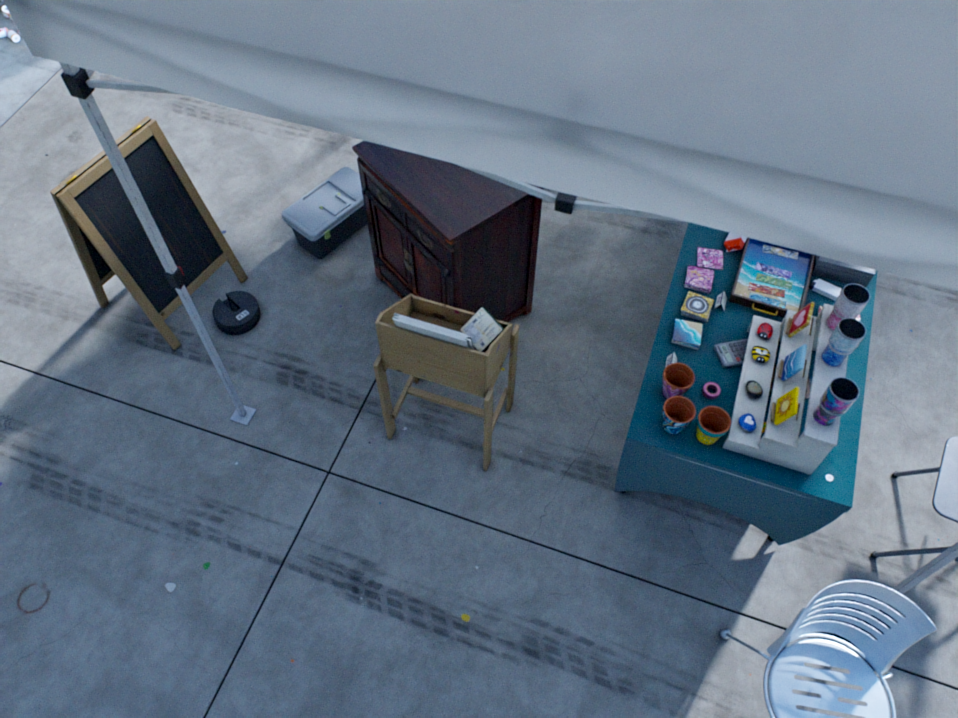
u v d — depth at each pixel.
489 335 3.122
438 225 3.170
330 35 1.775
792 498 2.761
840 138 1.578
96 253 3.723
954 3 1.615
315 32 1.781
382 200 3.494
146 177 3.504
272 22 1.801
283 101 1.886
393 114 1.799
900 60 1.617
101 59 1.997
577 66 1.702
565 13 1.756
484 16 1.776
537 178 1.798
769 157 1.572
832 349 2.617
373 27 1.777
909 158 1.545
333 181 4.218
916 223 1.553
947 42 1.605
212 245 3.909
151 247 3.628
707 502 3.215
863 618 2.561
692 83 1.663
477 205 3.230
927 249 1.592
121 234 3.485
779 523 3.051
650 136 1.610
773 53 1.667
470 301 3.578
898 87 1.608
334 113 1.862
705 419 2.788
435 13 1.786
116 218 3.443
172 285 2.882
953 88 1.588
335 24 1.787
